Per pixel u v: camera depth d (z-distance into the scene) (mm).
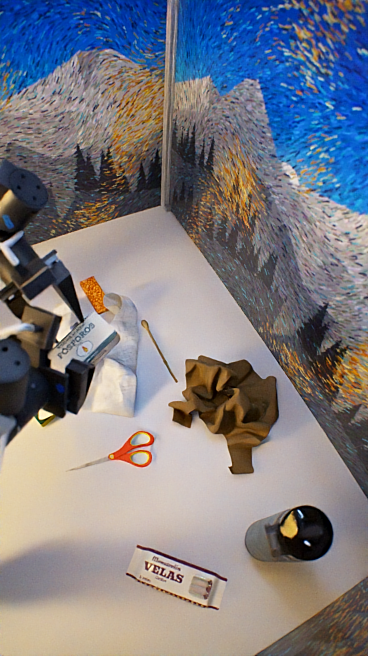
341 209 555
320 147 542
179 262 1071
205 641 612
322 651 490
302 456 803
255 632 623
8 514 706
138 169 1042
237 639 616
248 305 954
